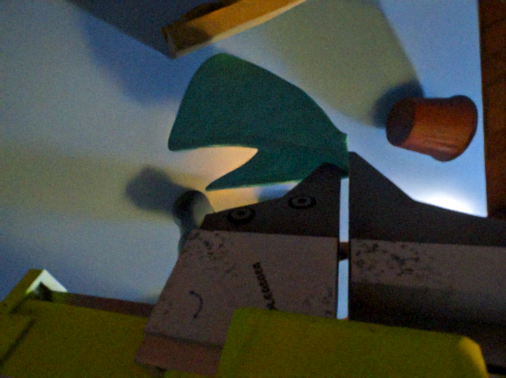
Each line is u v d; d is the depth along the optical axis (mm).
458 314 61
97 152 374
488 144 1619
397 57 445
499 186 1751
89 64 341
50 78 336
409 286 59
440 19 445
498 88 1513
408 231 71
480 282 57
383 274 61
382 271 62
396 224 73
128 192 400
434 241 68
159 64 361
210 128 195
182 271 71
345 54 421
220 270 70
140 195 406
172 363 57
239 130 162
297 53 402
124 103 364
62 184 375
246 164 248
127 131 375
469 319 61
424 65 462
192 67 372
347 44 418
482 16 1355
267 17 291
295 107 151
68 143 362
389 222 74
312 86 423
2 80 324
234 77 222
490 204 1781
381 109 466
